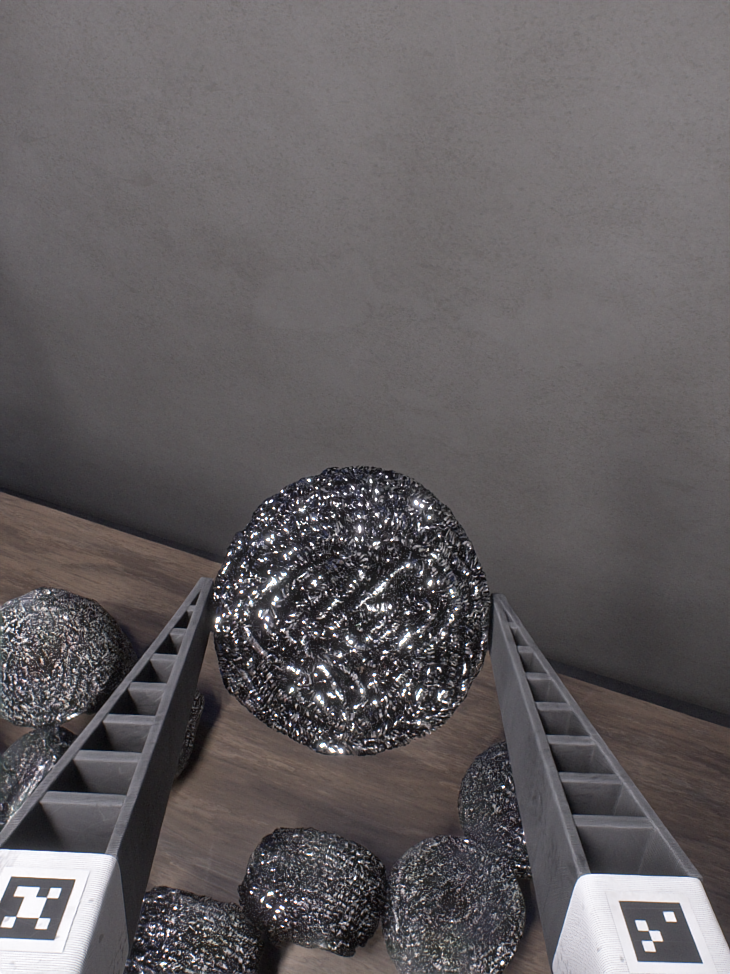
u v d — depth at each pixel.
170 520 1.540
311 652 0.214
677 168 0.726
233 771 0.545
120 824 0.146
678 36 0.650
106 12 0.820
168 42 0.820
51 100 0.927
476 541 1.235
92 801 0.151
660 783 0.533
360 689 0.219
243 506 1.408
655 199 0.753
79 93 0.905
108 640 0.489
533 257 0.845
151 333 1.162
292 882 0.425
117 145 0.939
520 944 0.471
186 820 0.524
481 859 0.457
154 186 0.963
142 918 0.457
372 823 0.520
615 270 0.821
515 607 1.325
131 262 1.071
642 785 0.532
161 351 1.183
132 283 1.100
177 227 0.997
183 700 0.196
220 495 1.409
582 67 0.694
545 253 0.837
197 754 0.554
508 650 0.210
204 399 1.228
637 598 1.191
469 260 0.877
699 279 0.795
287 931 0.445
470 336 0.952
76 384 1.325
